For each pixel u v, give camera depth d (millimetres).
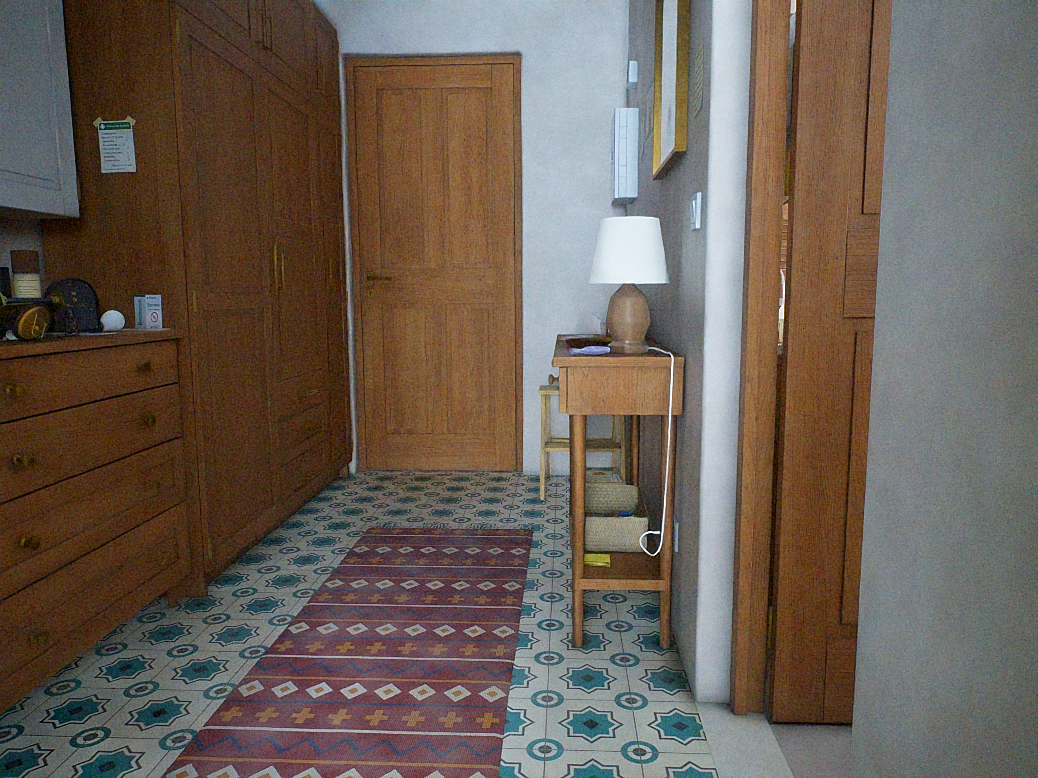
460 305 3945
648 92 2781
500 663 1951
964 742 578
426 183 3873
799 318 1557
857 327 1560
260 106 2762
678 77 1885
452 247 3903
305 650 2028
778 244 1586
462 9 3688
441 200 3873
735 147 1603
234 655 2011
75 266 2274
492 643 2061
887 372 717
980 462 556
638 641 2079
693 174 1805
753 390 1616
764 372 1622
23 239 2197
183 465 2288
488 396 3995
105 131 2216
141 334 2033
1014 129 515
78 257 2270
